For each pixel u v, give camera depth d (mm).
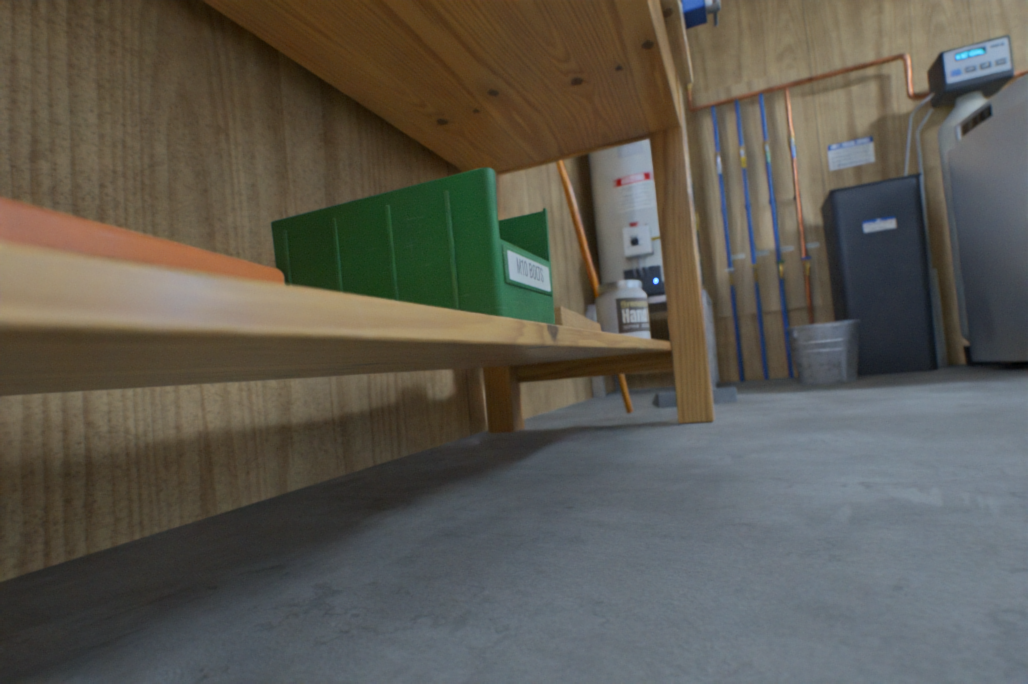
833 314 2862
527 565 453
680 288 1319
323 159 1059
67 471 611
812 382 2239
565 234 2591
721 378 3072
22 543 568
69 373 284
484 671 297
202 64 827
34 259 132
